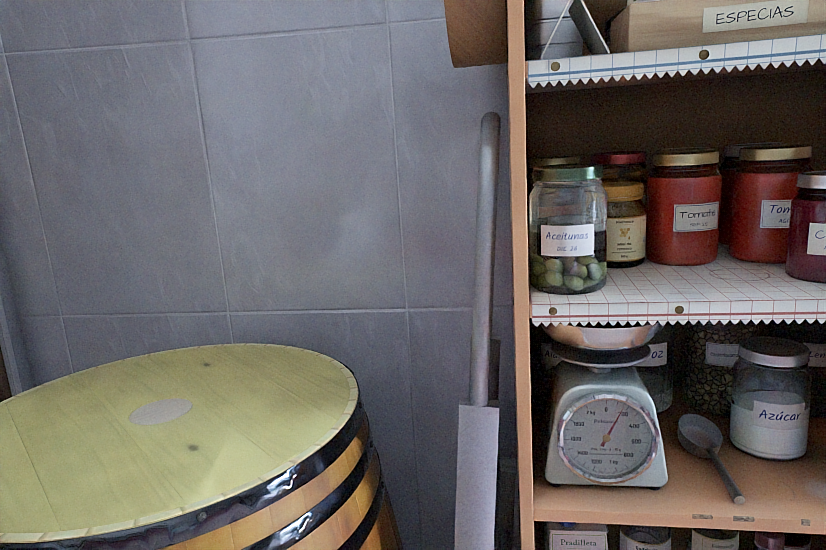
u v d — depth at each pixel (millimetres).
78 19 1037
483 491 727
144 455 693
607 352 710
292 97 1018
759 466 794
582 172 667
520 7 602
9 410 840
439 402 1113
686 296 666
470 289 1055
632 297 675
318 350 1122
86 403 845
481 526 733
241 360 967
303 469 660
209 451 691
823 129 915
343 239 1065
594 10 918
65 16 1039
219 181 1071
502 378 1085
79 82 1063
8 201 1135
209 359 981
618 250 796
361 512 742
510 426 1105
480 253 671
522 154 634
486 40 659
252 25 1000
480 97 977
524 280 666
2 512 605
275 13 990
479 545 737
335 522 694
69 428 773
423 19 961
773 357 777
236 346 1034
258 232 1083
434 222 1035
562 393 745
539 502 744
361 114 1009
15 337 1183
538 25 737
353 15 974
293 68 1007
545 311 672
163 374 931
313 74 1005
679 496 741
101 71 1053
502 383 1088
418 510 1173
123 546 565
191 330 1148
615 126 952
